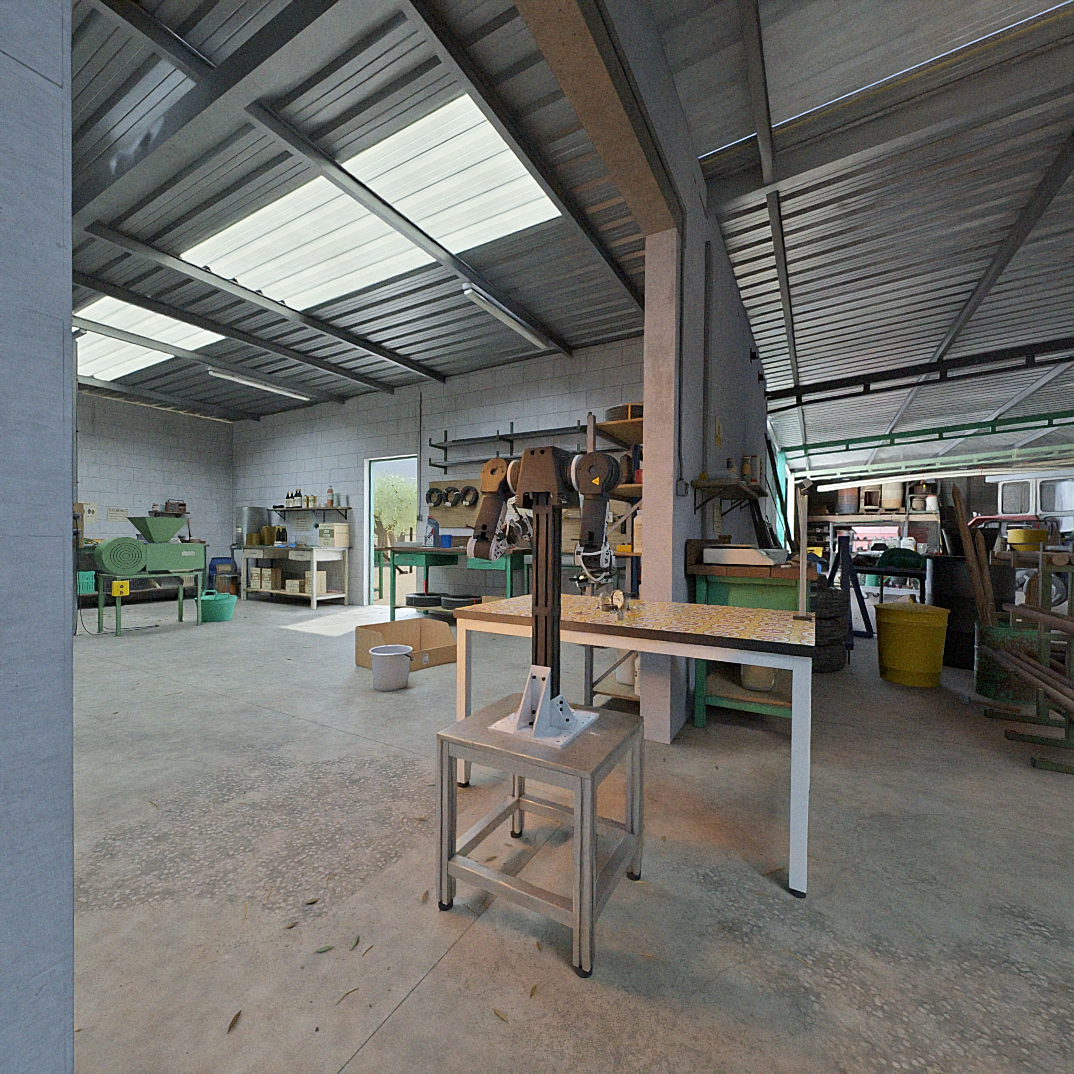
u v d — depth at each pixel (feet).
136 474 24.439
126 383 21.620
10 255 1.393
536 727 4.181
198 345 17.402
